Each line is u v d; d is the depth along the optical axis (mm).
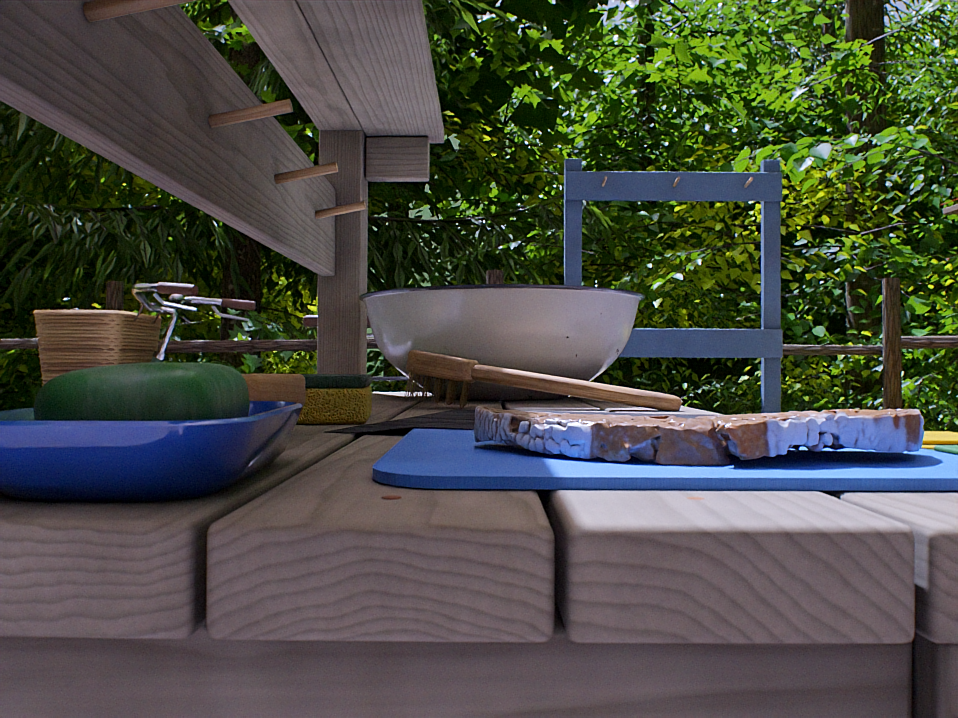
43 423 211
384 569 197
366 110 994
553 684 216
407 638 197
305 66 846
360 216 1082
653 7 14608
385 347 890
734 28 14320
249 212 684
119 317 2301
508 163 13317
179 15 523
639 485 252
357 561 197
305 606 197
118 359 2317
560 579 214
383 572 197
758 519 204
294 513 212
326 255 1019
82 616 197
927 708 211
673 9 15949
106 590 197
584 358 845
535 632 196
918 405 4517
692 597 196
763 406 2769
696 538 196
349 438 435
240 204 659
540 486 252
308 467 330
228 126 626
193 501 227
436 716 216
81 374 234
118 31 436
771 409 2762
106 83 423
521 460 295
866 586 196
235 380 282
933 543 197
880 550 196
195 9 8131
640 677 216
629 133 12731
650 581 196
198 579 203
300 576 197
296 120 7456
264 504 225
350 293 1080
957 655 205
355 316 1080
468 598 197
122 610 197
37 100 360
